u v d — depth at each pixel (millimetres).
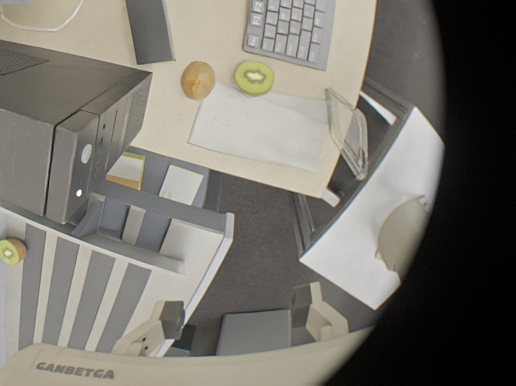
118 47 541
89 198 517
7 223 611
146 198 518
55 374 114
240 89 471
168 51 484
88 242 421
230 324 1262
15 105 314
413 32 723
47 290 619
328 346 70
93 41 557
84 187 332
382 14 789
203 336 1450
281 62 432
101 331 591
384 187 439
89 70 475
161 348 532
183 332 568
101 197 510
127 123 437
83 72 460
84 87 395
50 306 629
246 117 474
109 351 599
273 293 1224
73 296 593
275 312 1204
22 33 610
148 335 136
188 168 987
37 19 590
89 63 517
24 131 297
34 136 294
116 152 421
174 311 144
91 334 606
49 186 301
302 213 674
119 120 391
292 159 434
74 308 602
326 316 91
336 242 510
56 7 569
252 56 451
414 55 740
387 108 489
